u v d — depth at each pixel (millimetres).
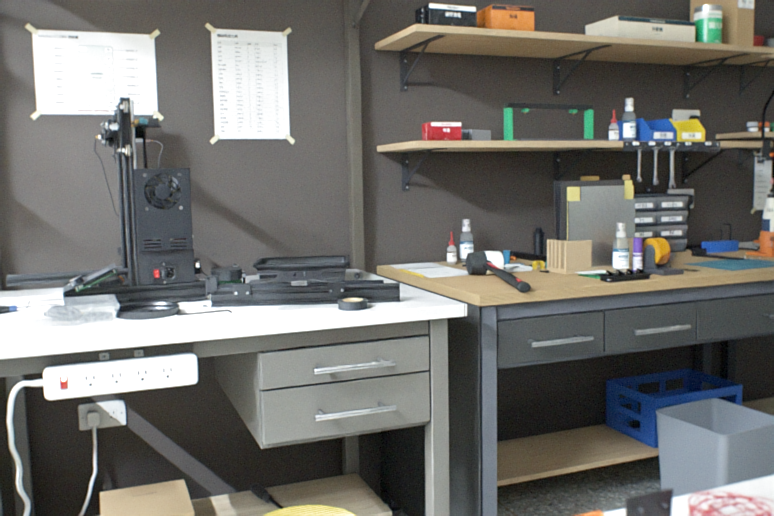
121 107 1565
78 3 1933
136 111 2008
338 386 1519
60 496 2024
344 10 2179
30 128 1919
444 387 1608
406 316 1527
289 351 1476
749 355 2899
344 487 2101
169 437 2117
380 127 2265
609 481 2523
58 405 2002
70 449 2023
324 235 2231
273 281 1519
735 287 1994
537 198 2487
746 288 2008
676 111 2656
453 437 1852
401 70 2269
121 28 1976
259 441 1506
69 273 1704
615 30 2268
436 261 2372
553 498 2400
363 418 1545
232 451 2187
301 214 2200
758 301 2015
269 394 1468
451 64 2331
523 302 1757
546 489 2470
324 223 2228
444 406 1612
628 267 2003
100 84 1969
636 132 2379
